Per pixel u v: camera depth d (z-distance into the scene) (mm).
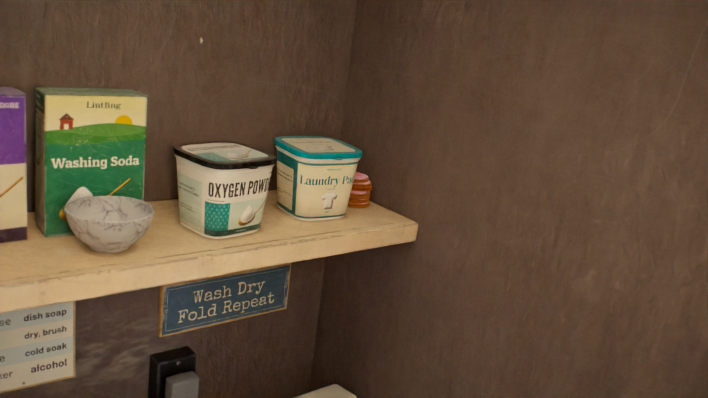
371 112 1494
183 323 1450
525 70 1178
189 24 1276
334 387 1573
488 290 1281
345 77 1543
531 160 1183
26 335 1248
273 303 1591
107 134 1101
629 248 1057
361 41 1501
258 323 1599
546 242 1173
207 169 1129
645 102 1017
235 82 1372
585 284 1122
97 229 1012
